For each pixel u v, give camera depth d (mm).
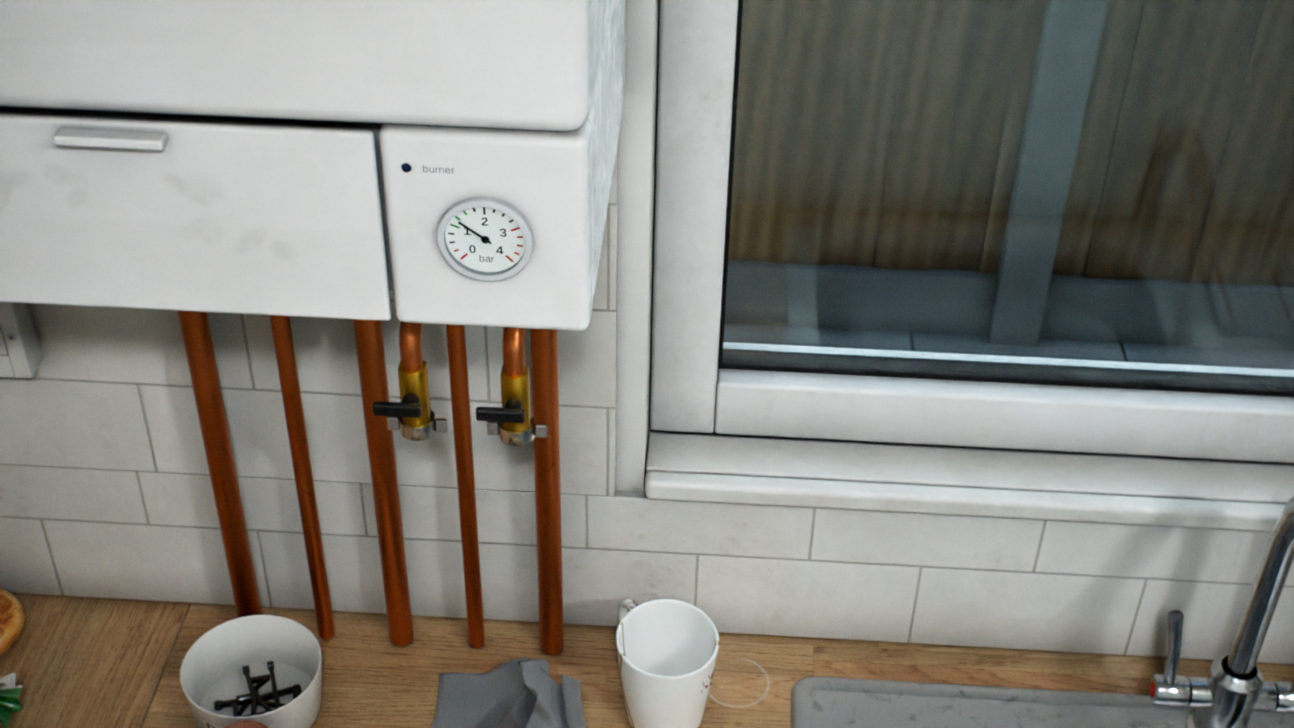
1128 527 1390
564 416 1352
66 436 1399
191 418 1378
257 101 858
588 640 1490
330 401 1357
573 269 912
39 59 851
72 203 905
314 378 1343
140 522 1457
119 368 1349
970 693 1442
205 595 1510
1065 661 1480
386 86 848
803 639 1496
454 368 1281
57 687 1433
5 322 1290
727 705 1430
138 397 1367
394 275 923
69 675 1444
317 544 1411
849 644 1492
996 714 1425
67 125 874
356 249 913
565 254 906
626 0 1130
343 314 941
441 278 921
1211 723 1383
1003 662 1478
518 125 860
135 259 926
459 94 849
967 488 1381
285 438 1385
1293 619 1445
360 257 916
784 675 1460
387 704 1424
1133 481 1392
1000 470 1400
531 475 1394
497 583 1477
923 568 1434
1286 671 1475
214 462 1352
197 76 851
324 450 1391
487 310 933
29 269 935
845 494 1375
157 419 1380
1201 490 1384
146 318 1315
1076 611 1455
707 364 1384
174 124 872
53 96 864
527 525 1430
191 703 1352
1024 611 1459
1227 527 1370
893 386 1399
